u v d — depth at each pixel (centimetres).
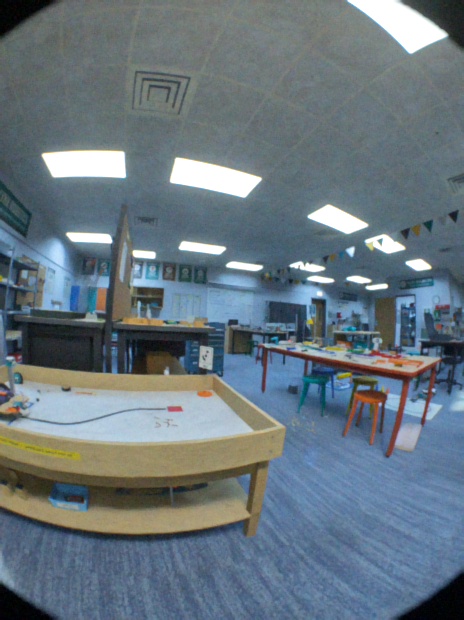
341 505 68.7
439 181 156.2
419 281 567.0
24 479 44.4
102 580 20.6
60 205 291.5
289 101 126.2
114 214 359.6
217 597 23.9
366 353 177.0
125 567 31.4
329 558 36.9
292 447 136.8
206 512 59.2
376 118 114.7
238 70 97.5
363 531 46.1
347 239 428.0
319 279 873.6
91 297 581.9
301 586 25.6
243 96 126.9
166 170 243.2
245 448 55.0
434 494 46.1
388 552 27.2
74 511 42.1
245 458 54.9
